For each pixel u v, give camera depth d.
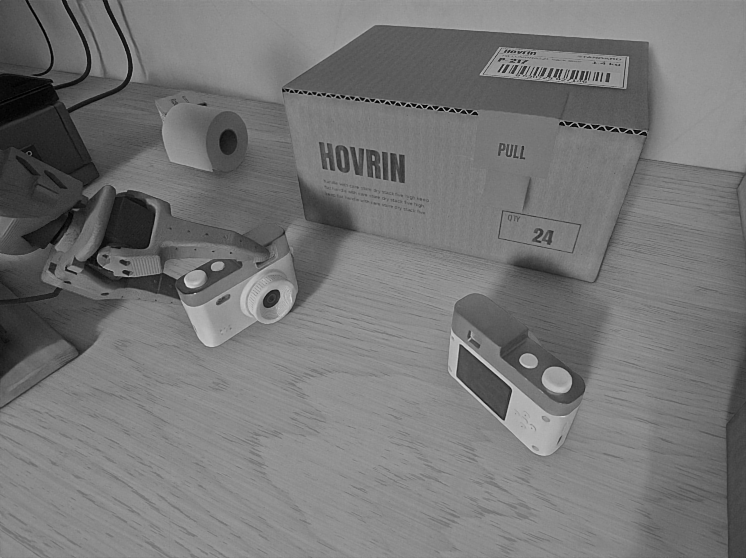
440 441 0.262
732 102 0.436
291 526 0.232
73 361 0.316
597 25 0.442
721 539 0.219
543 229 0.336
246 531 0.231
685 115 0.458
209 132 0.461
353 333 0.324
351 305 0.344
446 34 0.430
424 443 0.261
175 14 0.635
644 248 0.378
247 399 0.288
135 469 0.257
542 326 0.321
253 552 0.224
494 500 0.237
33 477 0.256
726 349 0.300
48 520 0.239
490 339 0.242
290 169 0.501
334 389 0.290
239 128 0.496
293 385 0.294
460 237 0.370
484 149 0.313
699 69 0.430
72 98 0.689
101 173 0.513
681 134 0.470
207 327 0.306
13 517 0.241
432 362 0.303
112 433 0.274
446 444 0.260
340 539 0.226
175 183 0.489
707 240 0.382
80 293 0.286
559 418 0.227
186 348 0.321
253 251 0.288
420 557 0.219
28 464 0.262
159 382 0.300
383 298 0.348
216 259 0.311
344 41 0.558
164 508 0.241
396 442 0.262
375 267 0.375
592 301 0.337
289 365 0.306
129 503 0.244
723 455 0.249
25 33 0.786
